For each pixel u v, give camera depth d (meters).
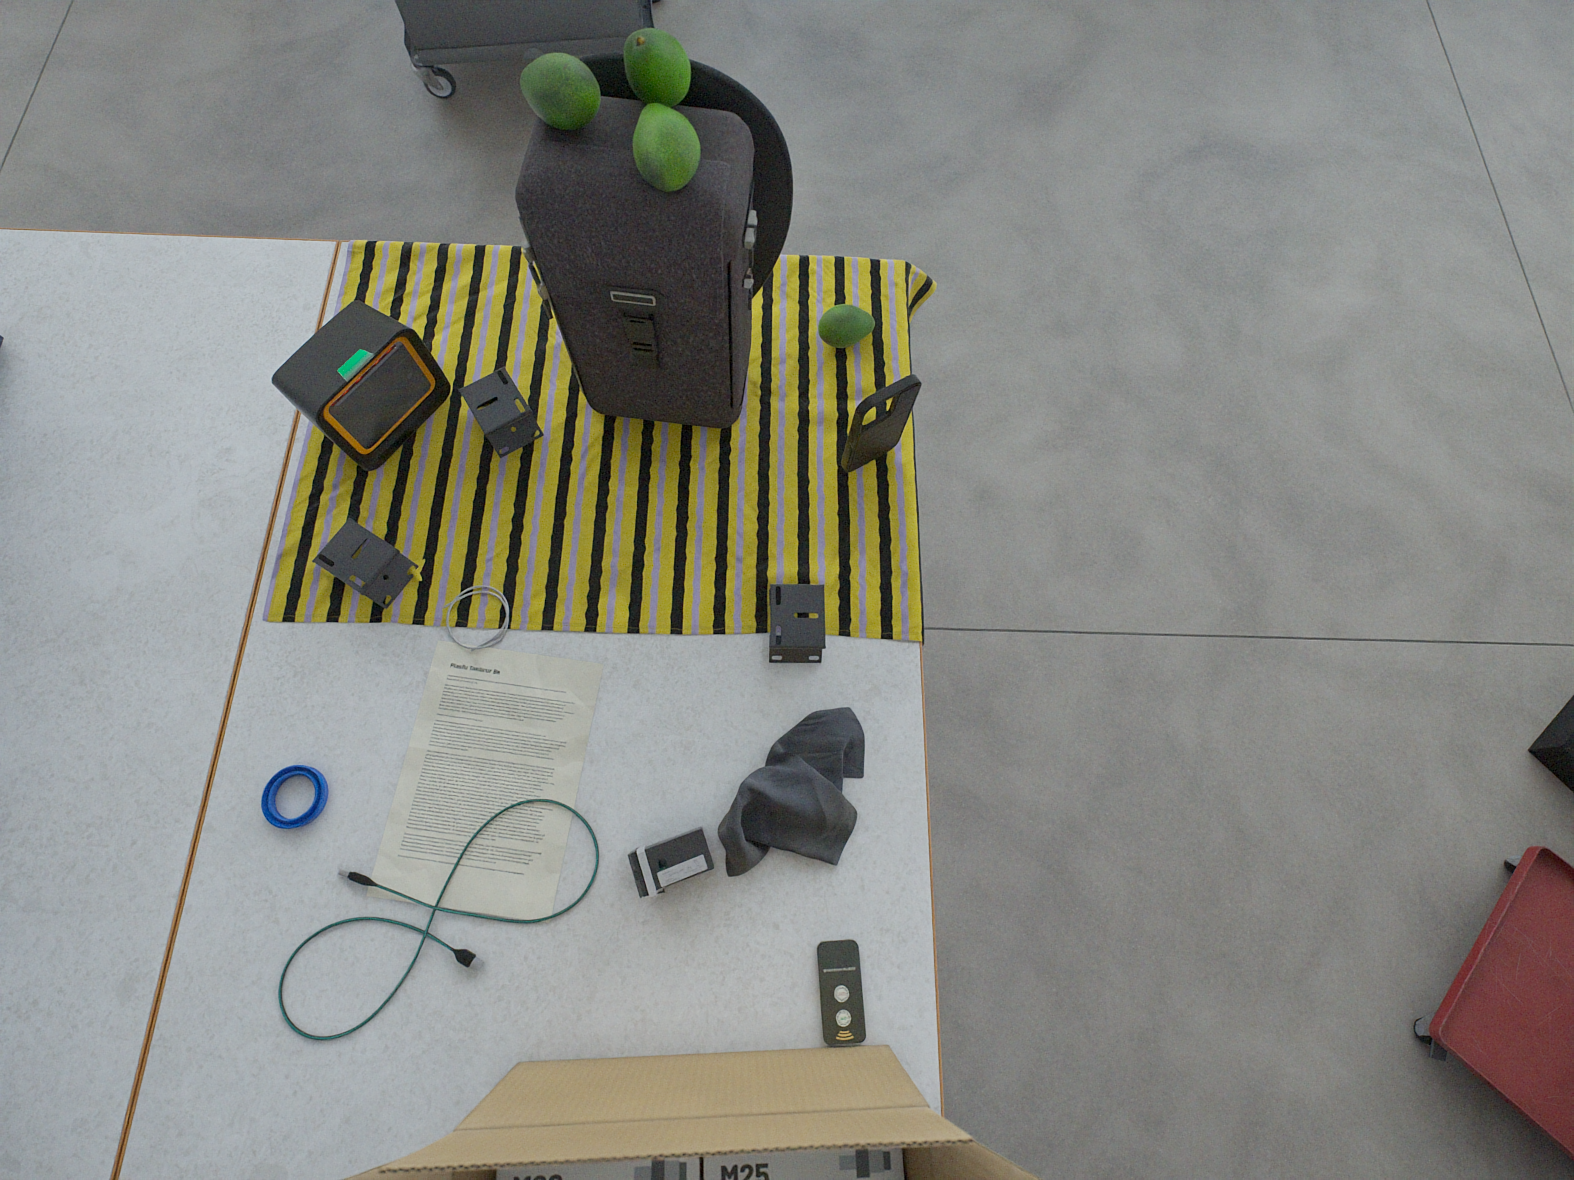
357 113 2.302
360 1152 0.776
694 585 0.975
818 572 0.981
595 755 0.906
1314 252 2.249
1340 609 1.899
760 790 0.853
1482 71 2.506
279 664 0.928
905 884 0.872
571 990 0.828
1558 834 1.744
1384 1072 1.581
